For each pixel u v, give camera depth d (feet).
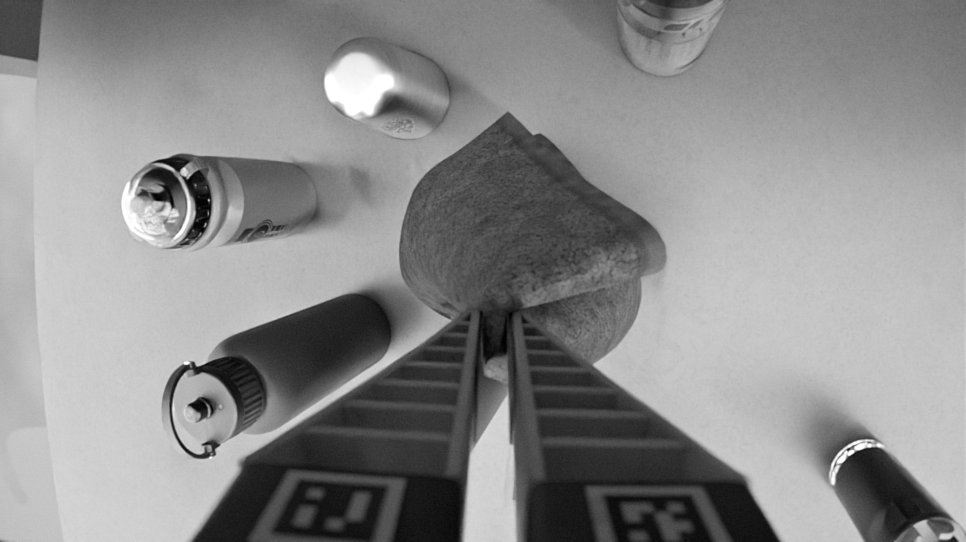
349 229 1.942
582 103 1.727
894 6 1.479
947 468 1.580
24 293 30.992
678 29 1.128
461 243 0.827
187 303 2.129
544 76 1.743
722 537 0.258
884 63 1.509
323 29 1.885
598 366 1.806
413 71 1.566
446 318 1.900
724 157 1.652
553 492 0.296
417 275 1.274
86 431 2.344
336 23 1.873
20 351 30.169
